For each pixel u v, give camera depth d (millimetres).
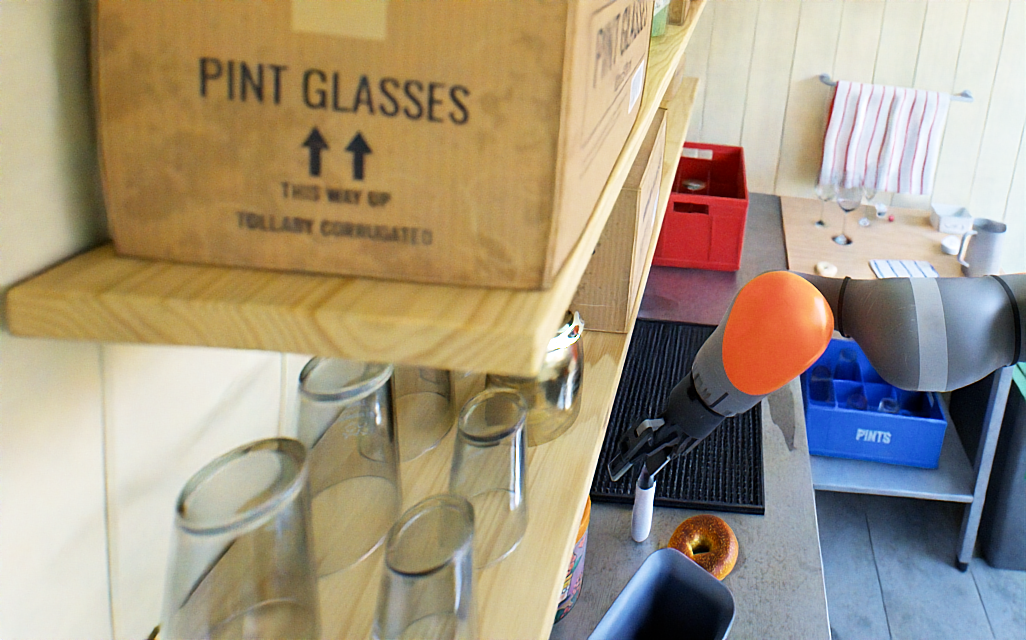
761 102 2198
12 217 322
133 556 422
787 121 2213
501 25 332
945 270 1871
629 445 806
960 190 2280
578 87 365
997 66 2200
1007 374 1754
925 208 2289
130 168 337
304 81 331
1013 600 1811
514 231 354
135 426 409
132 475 412
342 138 338
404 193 345
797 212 2132
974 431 2071
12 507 341
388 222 348
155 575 443
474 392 676
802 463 1126
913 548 1919
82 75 345
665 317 1485
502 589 493
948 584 1828
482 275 359
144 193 340
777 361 754
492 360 331
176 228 345
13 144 317
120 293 322
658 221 1106
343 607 470
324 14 325
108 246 358
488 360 331
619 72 509
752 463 1106
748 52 2164
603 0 408
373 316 327
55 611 371
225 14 324
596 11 388
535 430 616
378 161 341
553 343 614
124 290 325
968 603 1785
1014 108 2230
